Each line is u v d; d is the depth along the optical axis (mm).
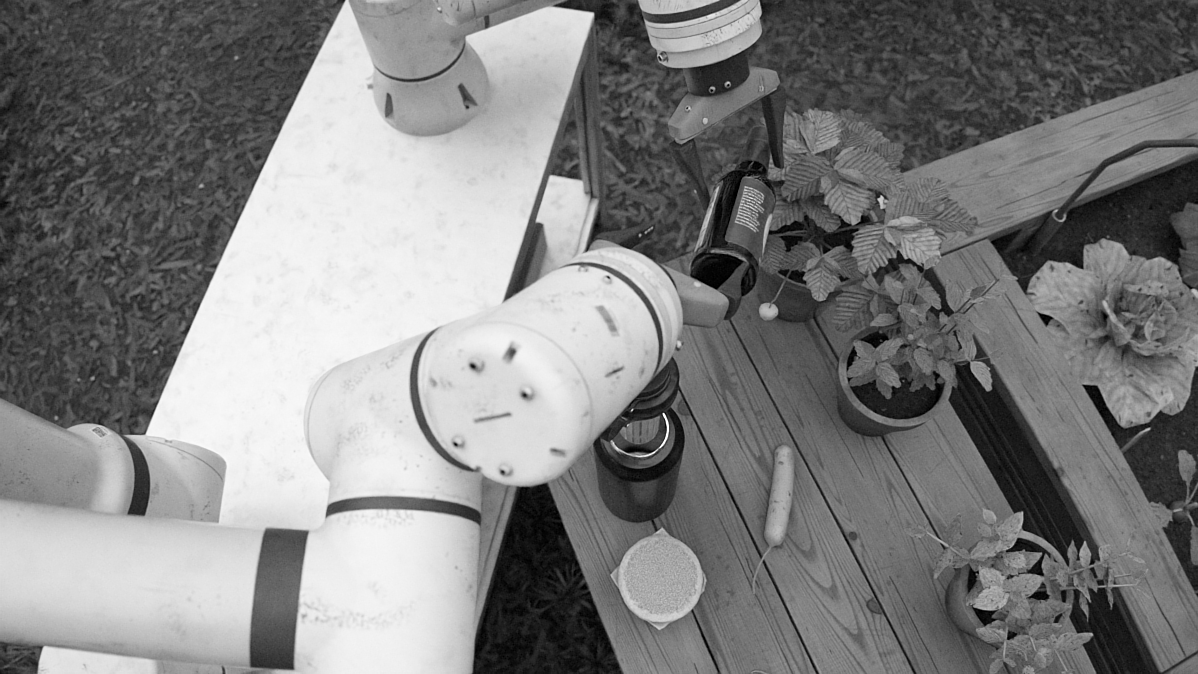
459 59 1329
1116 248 1205
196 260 2118
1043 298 1178
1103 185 1184
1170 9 2347
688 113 754
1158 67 2265
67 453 787
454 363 457
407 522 499
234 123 2283
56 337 2057
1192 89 1251
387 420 518
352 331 1279
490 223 1341
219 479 995
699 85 744
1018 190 1183
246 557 475
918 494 1028
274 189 1381
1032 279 1187
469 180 1373
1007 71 2254
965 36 2306
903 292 833
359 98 1444
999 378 1086
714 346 1110
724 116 768
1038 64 2264
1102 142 1213
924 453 1047
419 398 499
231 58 2375
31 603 428
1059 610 821
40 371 2022
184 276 2104
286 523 1172
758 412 1074
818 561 1002
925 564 996
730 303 632
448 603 498
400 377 513
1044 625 780
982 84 2240
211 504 973
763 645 969
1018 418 1077
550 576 1798
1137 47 2289
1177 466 1145
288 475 1198
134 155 2261
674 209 2122
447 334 506
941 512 1018
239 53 2380
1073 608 1155
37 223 2194
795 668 959
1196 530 1047
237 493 1190
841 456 1049
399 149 1401
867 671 954
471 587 521
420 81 1313
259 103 2301
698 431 1068
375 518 499
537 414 445
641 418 697
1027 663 763
